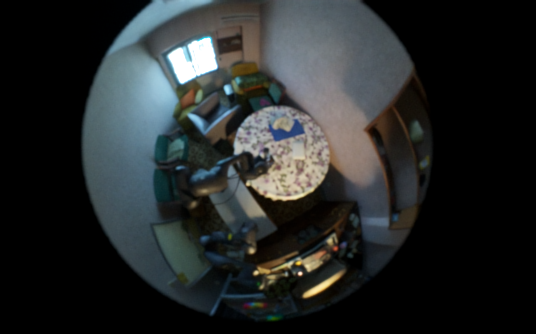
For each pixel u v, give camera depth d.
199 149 1.856
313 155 1.014
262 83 1.869
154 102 1.043
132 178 0.411
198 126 1.223
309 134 1.134
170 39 0.561
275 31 0.906
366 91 0.372
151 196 0.630
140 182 0.528
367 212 0.431
